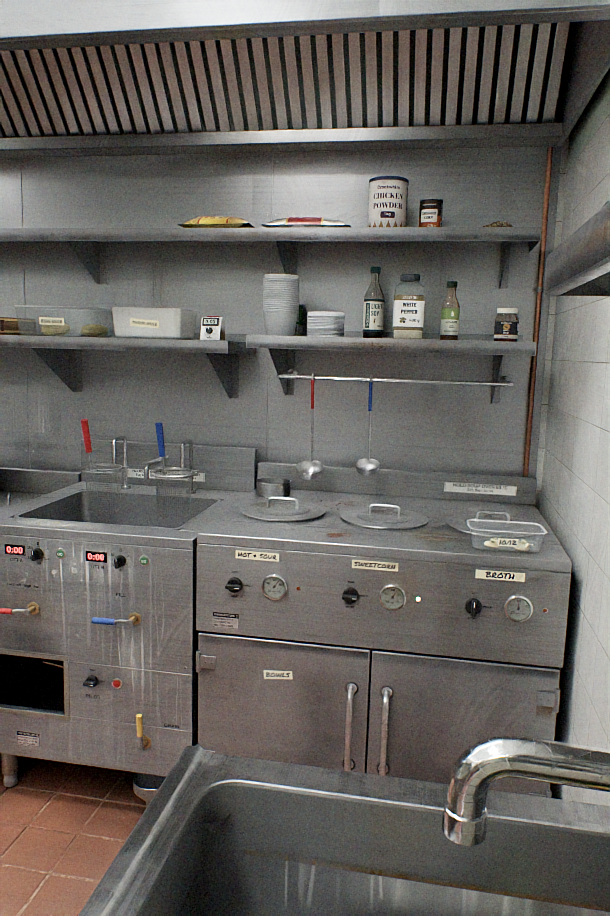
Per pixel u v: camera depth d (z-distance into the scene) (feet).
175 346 7.481
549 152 7.523
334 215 8.128
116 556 6.429
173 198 8.440
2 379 9.182
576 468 6.256
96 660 6.658
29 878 6.038
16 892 5.881
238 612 6.326
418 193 7.928
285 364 8.347
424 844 2.599
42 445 9.212
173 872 2.354
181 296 8.592
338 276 8.217
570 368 6.789
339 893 2.691
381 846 2.631
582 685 5.573
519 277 7.859
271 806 2.691
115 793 7.217
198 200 8.389
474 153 7.763
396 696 6.170
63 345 7.710
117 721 6.710
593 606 5.358
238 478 8.457
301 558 6.147
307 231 7.320
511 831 2.531
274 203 8.232
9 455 9.320
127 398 8.905
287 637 6.275
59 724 6.832
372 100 7.397
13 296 8.991
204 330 7.544
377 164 7.964
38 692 7.991
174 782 2.650
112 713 6.708
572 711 5.879
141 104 8.364
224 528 6.476
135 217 8.557
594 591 5.353
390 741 6.239
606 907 2.506
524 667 5.934
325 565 6.116
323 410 8.472
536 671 5.918
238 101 7.623
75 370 8.966
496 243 7.853
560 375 7.308
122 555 6.455
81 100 7.888
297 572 6.172
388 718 6.212
